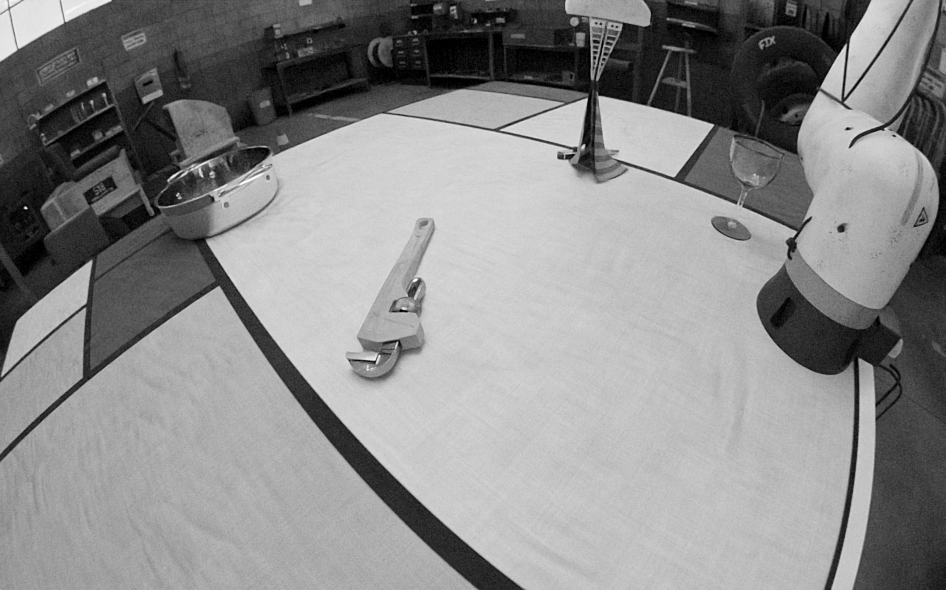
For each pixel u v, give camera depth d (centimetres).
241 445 28.1
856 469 18.6
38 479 21.2
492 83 137.6
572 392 30.5
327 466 26.7
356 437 28.7
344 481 25.8
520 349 34.6
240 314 41.5
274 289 44.7
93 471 24.0
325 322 39.4
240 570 19.6
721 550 18.1
